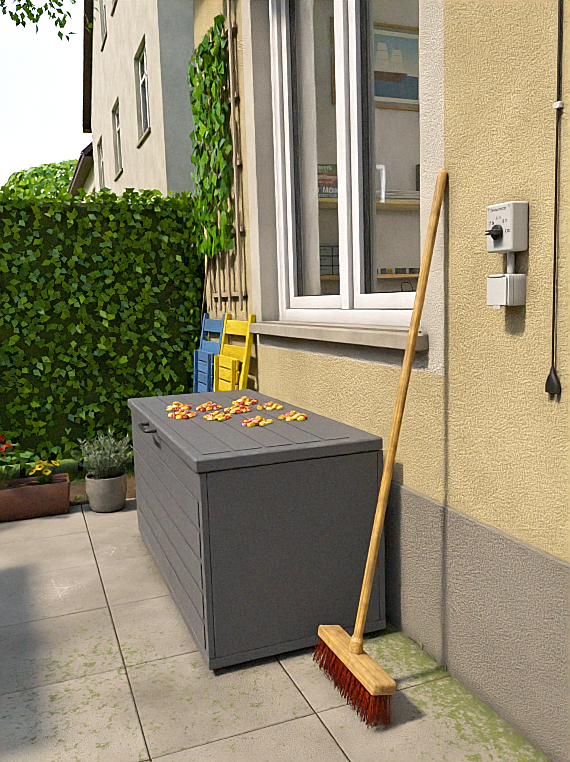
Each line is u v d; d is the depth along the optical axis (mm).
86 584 2373
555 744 1390
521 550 1444
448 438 1681
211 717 1590
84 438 3817
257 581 1779
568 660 1337
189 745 1493
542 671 1411
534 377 1376
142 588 2324
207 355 3486
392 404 1932
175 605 2184
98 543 2777
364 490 1870
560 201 1274
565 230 1268
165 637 1977
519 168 1371
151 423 2251
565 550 1331
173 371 3923
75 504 3331
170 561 2153
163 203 3808
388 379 1943
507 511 1489
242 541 1750
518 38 1346
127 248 3793
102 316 3753
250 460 1726
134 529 2937
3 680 1778
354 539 1875
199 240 3964
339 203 2418
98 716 1607
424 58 1654
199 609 1787
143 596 2260
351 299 2373
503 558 1503
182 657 1862
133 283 3808
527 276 1373
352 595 1892
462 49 1514
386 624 2014
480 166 1486
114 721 1586
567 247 1266
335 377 2282
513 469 1459
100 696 1690
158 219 3839
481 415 1550
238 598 1763
